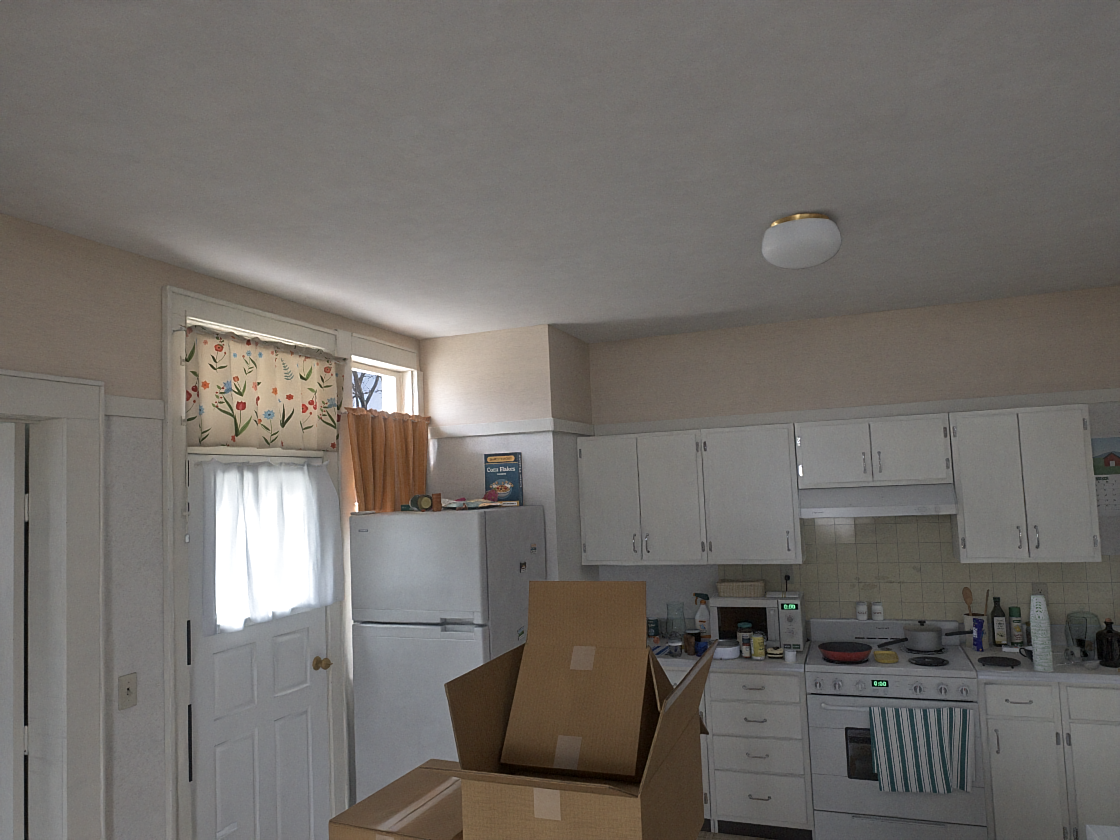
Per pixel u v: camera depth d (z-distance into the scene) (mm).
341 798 3604
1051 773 3391
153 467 2781
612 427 4831
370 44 1542
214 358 2975
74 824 2391
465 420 4437
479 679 1493
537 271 3232
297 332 3534
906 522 4210
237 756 3061
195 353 2877
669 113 1889
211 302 3057
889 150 2158
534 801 1307
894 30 1568
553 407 4283
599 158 2135
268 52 1553
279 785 3268
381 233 2674
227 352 3006
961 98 1869
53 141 1886
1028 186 2477
